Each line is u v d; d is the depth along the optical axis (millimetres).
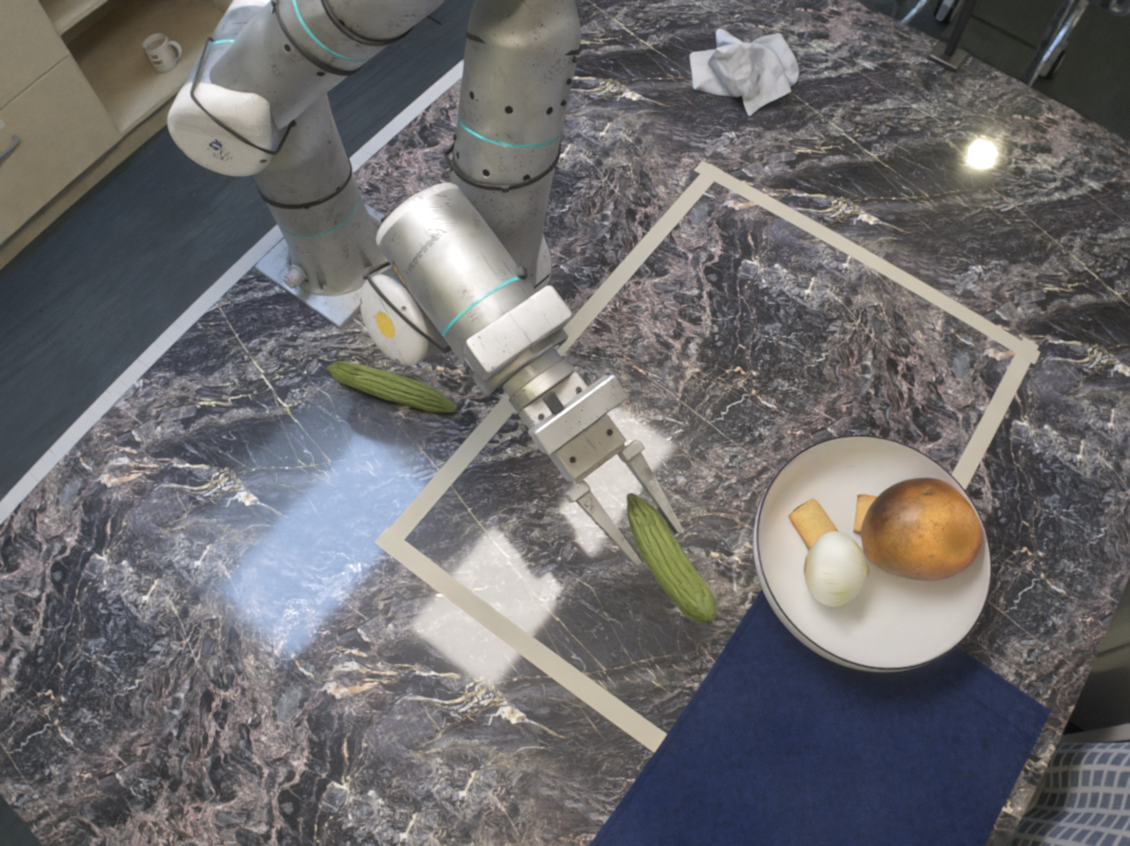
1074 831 909
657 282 1181
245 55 735
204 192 2251
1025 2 2587
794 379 1108
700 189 1256
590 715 924
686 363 1122
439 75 2428
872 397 1093
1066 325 1139
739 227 1223
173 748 910
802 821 862
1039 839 966
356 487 1053
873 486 1025
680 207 1241
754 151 1291
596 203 1248
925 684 922
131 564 1011
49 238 2202
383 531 1026
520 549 1012
